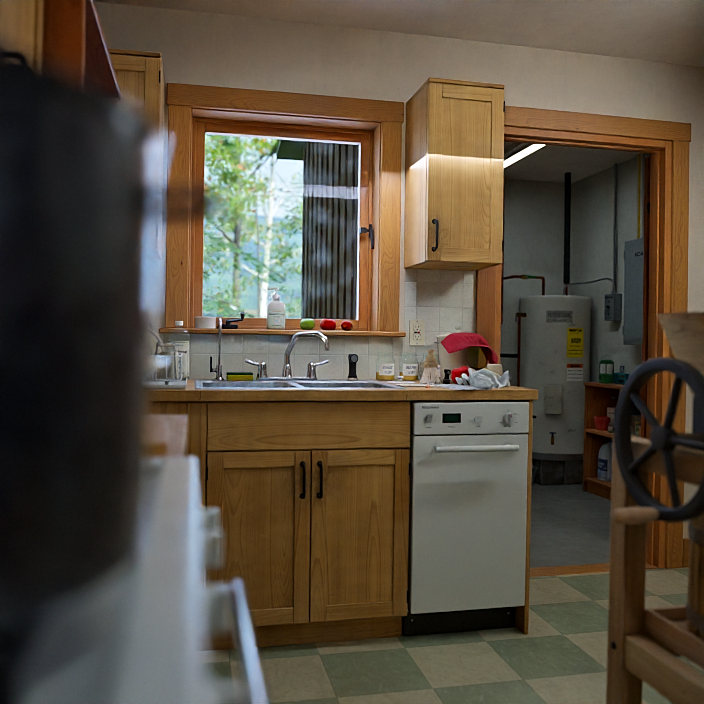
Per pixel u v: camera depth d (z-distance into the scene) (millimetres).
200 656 371
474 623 2688
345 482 2521
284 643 2545
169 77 2966
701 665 1482
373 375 3155
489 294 3252
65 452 338
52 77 318
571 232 6103
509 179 5984
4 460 310
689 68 3477
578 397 5487
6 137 305
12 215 309
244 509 2448
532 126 3285
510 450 2565
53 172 325
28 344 317
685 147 3457
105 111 354
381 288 3147
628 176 5298
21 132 310
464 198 2901
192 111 3021
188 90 2963
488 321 3253
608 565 3499
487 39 3227
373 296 3232
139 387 404
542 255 6053
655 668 1546
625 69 3404
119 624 450
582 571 3404
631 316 5074
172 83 2949
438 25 3092
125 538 390
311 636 2565
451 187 2889
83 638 427
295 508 2478
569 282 5731
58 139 327
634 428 4881
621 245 5380
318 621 2499
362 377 3145
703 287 3505
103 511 365
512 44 3276
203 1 2895
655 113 3440
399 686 2249
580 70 3355
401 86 3174
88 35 1803
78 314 342
